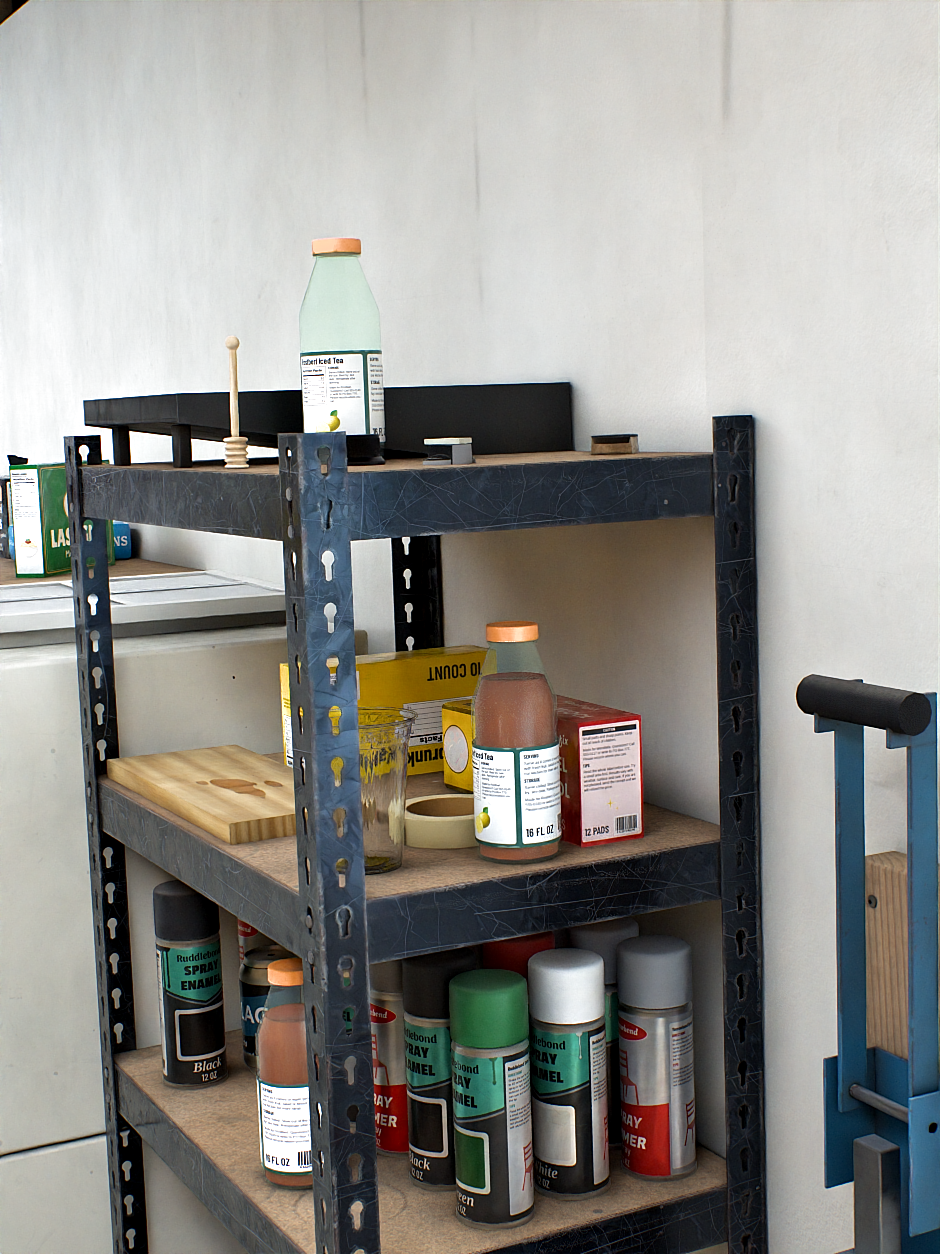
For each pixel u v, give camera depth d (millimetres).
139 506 1667
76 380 3240
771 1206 1576
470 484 1385
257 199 2414
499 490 1397
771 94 1444
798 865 1500
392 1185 1584
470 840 1531
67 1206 1968
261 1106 1586
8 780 1897
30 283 3457
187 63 2603
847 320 1387
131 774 1810
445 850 1523
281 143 2326
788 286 1446
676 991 1557
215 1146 1683
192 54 2582
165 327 2788
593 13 1660
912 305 1322
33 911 1921
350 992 1374
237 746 1932
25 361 3539
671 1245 1539
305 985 1394
